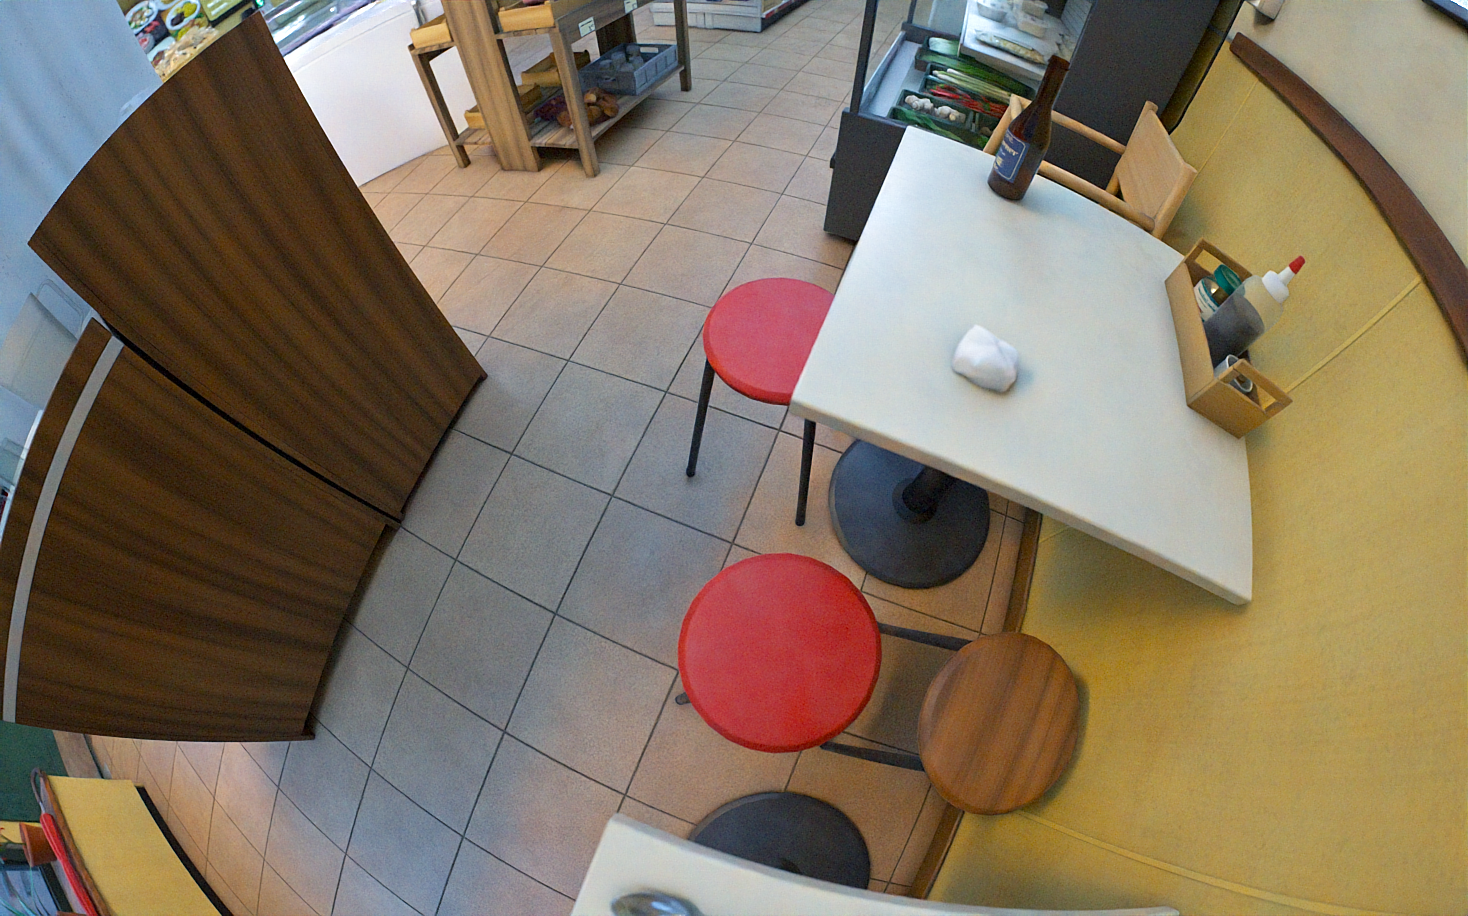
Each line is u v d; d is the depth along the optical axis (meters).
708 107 1.888
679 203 1.588
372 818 0.856
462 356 1.183
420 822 0.868
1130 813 0.419
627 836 0.298
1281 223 0.362
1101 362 0.450
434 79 1.334
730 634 0.623
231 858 0.710
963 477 0.419
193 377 0.477
